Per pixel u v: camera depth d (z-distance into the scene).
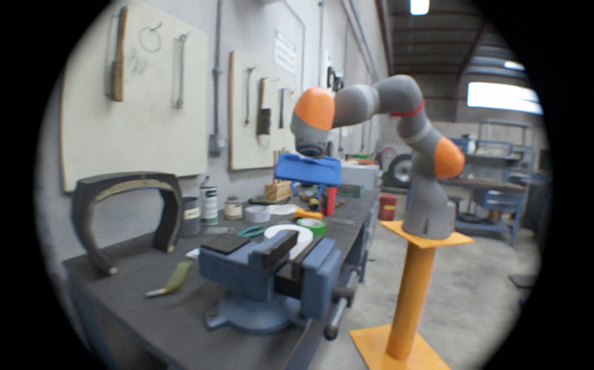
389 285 2.008
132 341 0.798
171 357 0.326
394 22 10.529
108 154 0.652
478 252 2.683
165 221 0.711
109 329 0.711
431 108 16.237
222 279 0.447
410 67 15.459
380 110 0.885
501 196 2.824
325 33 2.383
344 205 1.371
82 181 0.476
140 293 0.473
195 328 0.394
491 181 3.228
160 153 0.823
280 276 0.411
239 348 0.359
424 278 1.097
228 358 0.337
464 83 14.974
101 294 0.447
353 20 3.527
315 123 0.653
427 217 1.029
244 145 1.284
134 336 0.398
